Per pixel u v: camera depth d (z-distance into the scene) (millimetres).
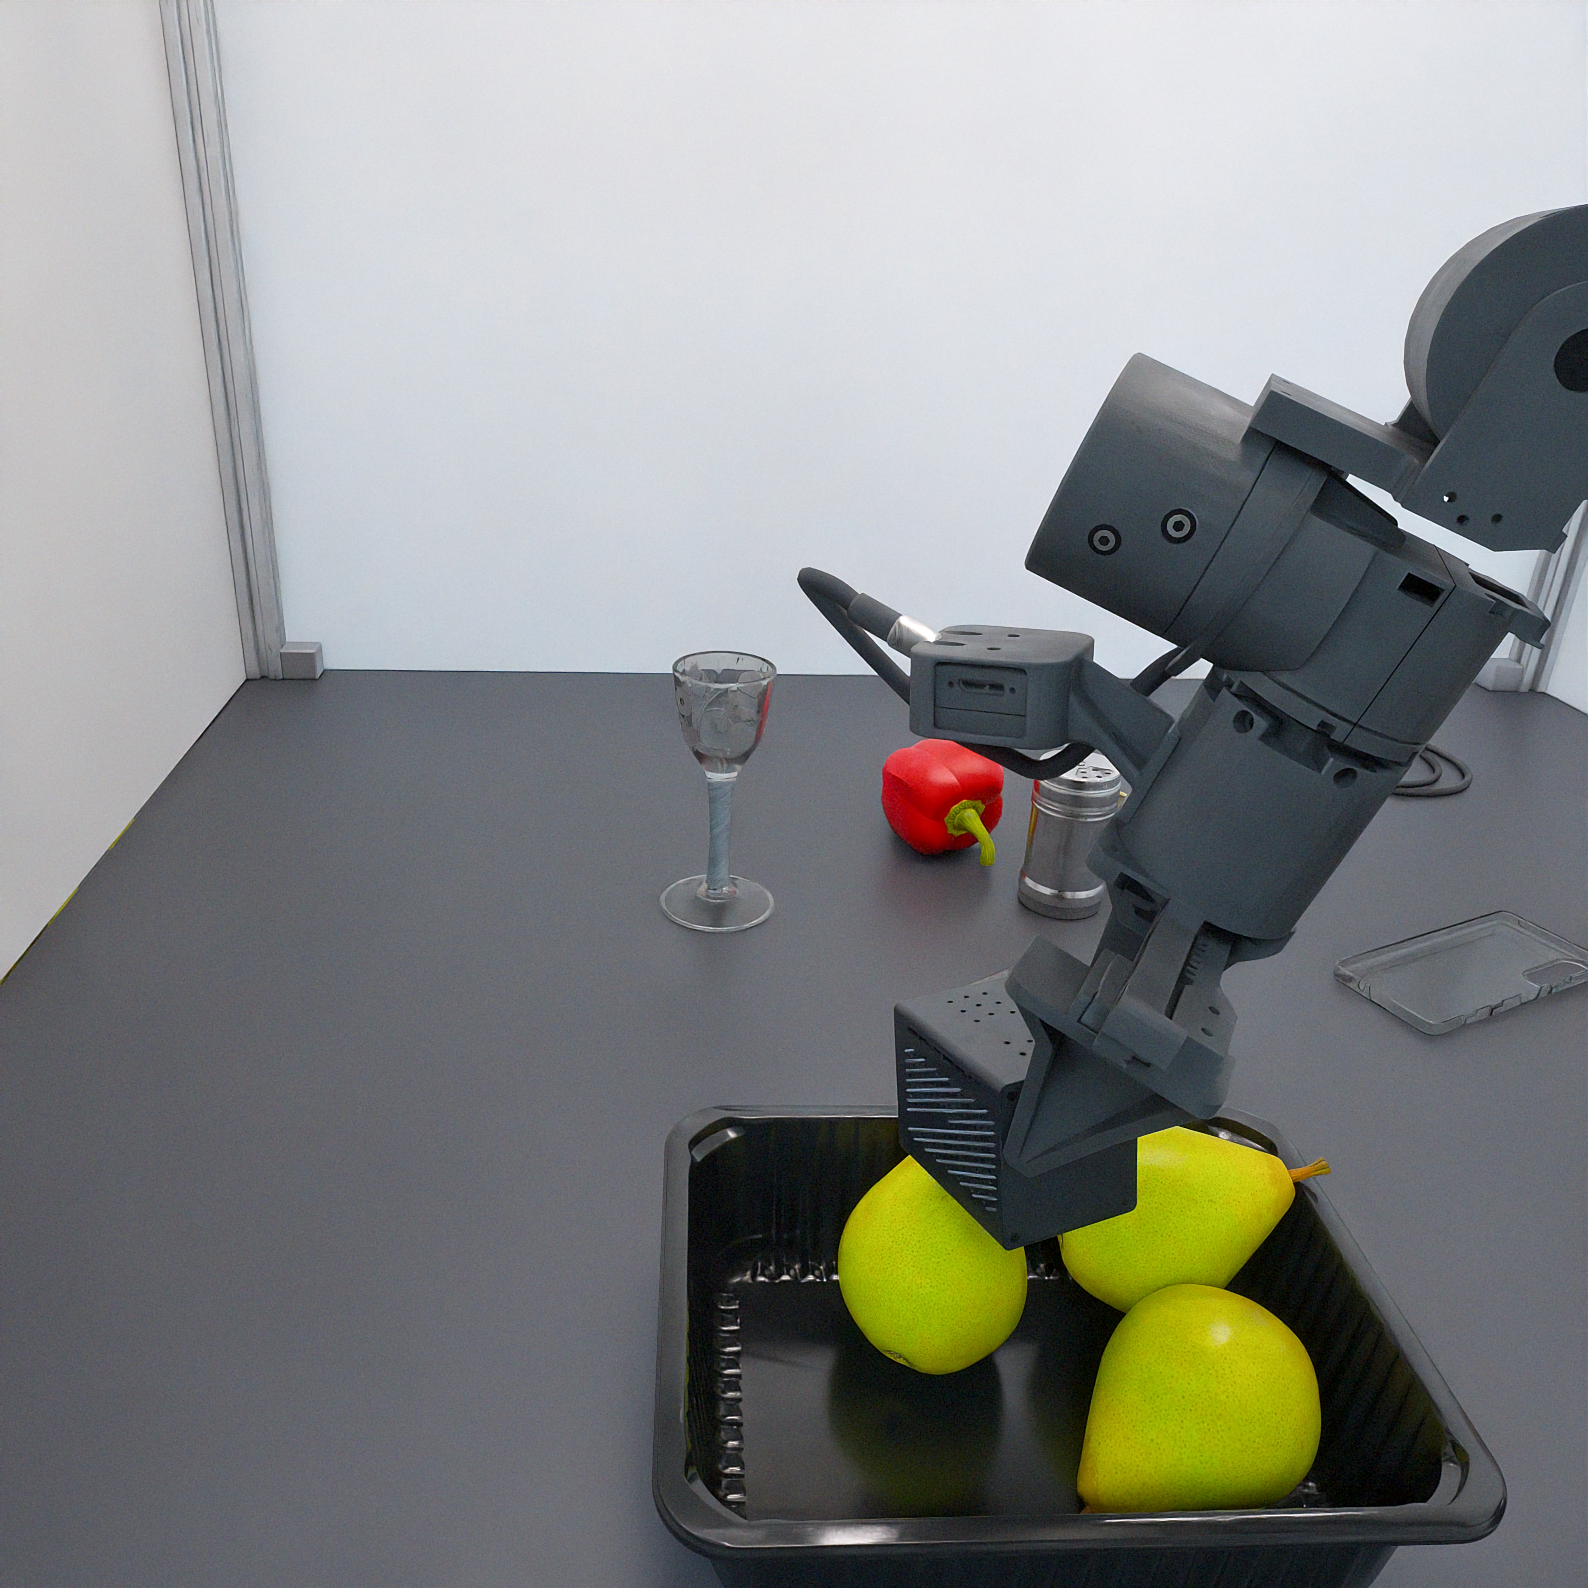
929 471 1138
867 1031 677
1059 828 777
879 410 1111
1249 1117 521
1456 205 1096
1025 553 1179
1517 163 1087
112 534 825
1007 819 931
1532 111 1071
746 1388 466
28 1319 479
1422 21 1033
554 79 980
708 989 706
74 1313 482
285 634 1130
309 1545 404
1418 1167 599
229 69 954
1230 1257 458
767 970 727
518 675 1161
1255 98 1043
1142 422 310
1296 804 328
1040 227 1064
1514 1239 558
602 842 864
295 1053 635
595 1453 439
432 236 1015
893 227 1051
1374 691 312
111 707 824
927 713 368
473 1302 497
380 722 1040
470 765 970
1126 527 314
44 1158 558
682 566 1147
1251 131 1053
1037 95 1023
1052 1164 376
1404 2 1026
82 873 780
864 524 1151
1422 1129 625
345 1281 503
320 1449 435
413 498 1096
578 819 894
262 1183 551
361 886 792
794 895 810
